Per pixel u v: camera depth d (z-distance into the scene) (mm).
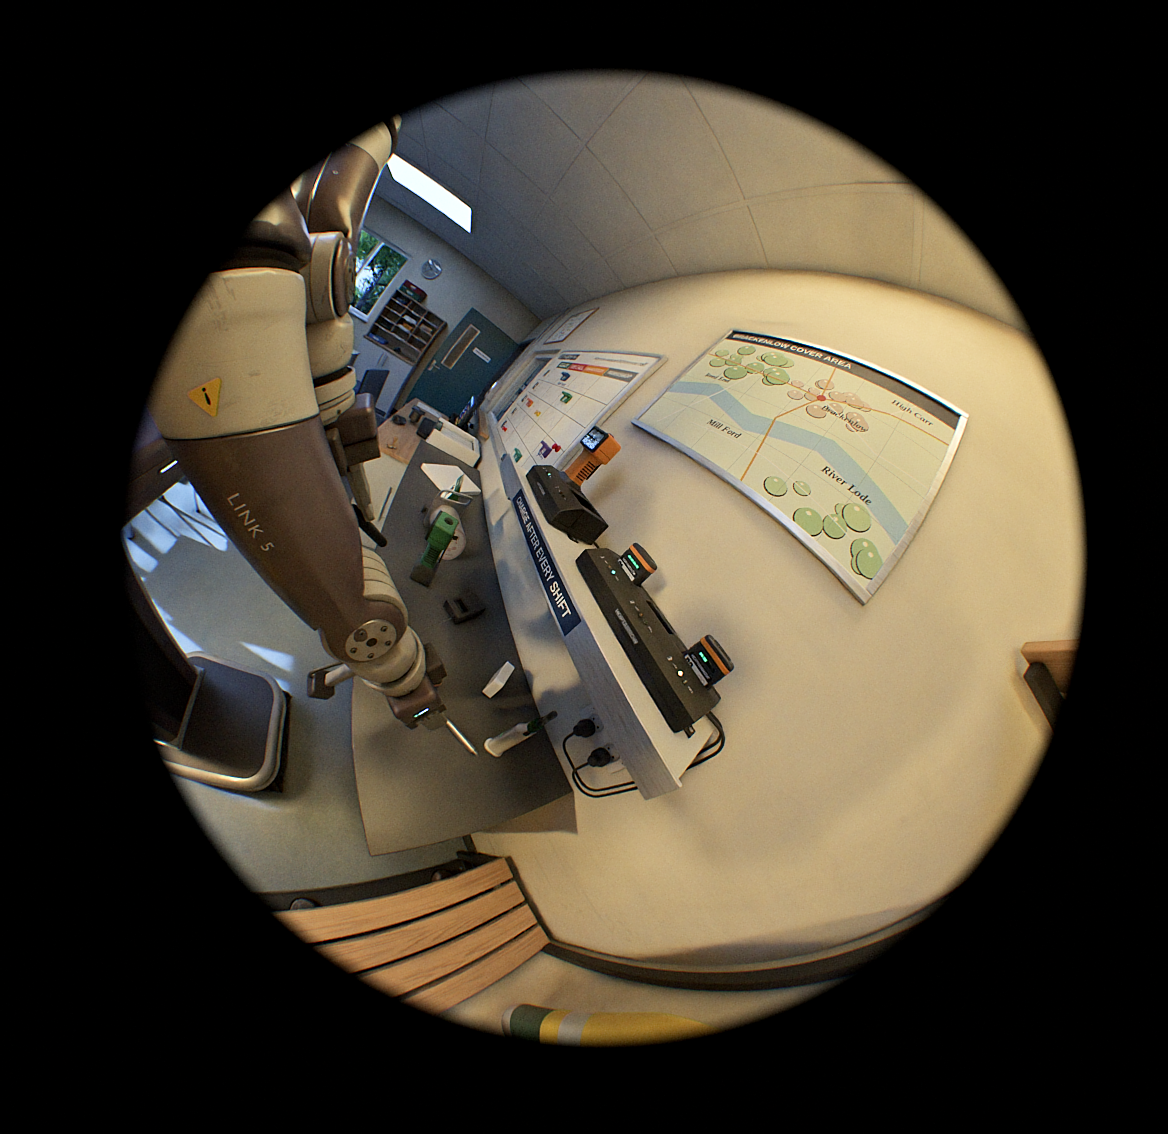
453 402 2913
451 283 1759
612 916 201
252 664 317
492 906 224
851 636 225
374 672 118
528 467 876
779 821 181
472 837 524
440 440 1146
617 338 888
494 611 672
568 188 427
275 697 287
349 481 151
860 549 238
